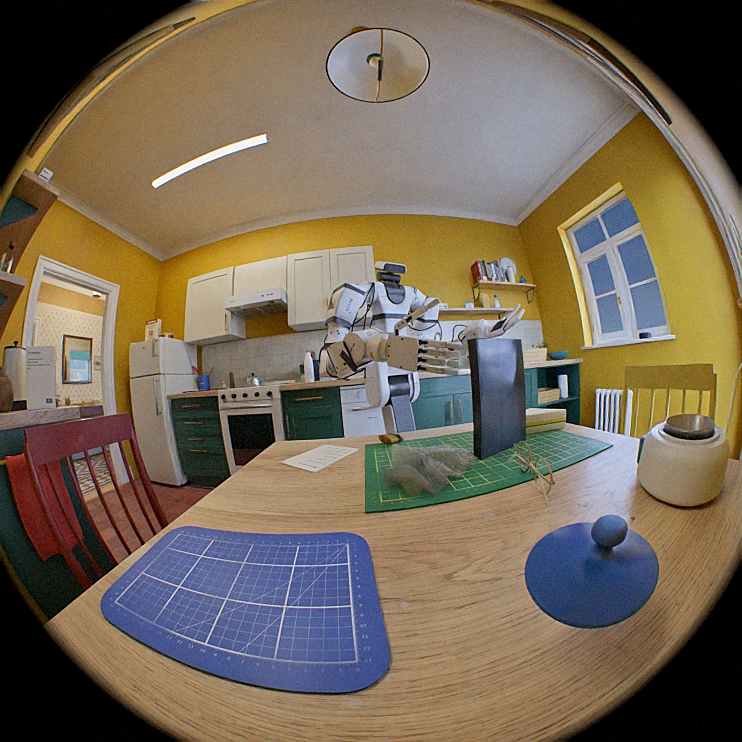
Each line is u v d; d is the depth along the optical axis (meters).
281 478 0.375
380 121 1.125
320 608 0.114
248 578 0.136
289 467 0.430
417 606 0.114
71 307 1.573
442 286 2.356
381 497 0.293
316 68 0.576
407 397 1.102
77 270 0.869
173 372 1.785
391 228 2.338
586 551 0.058
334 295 0.984
